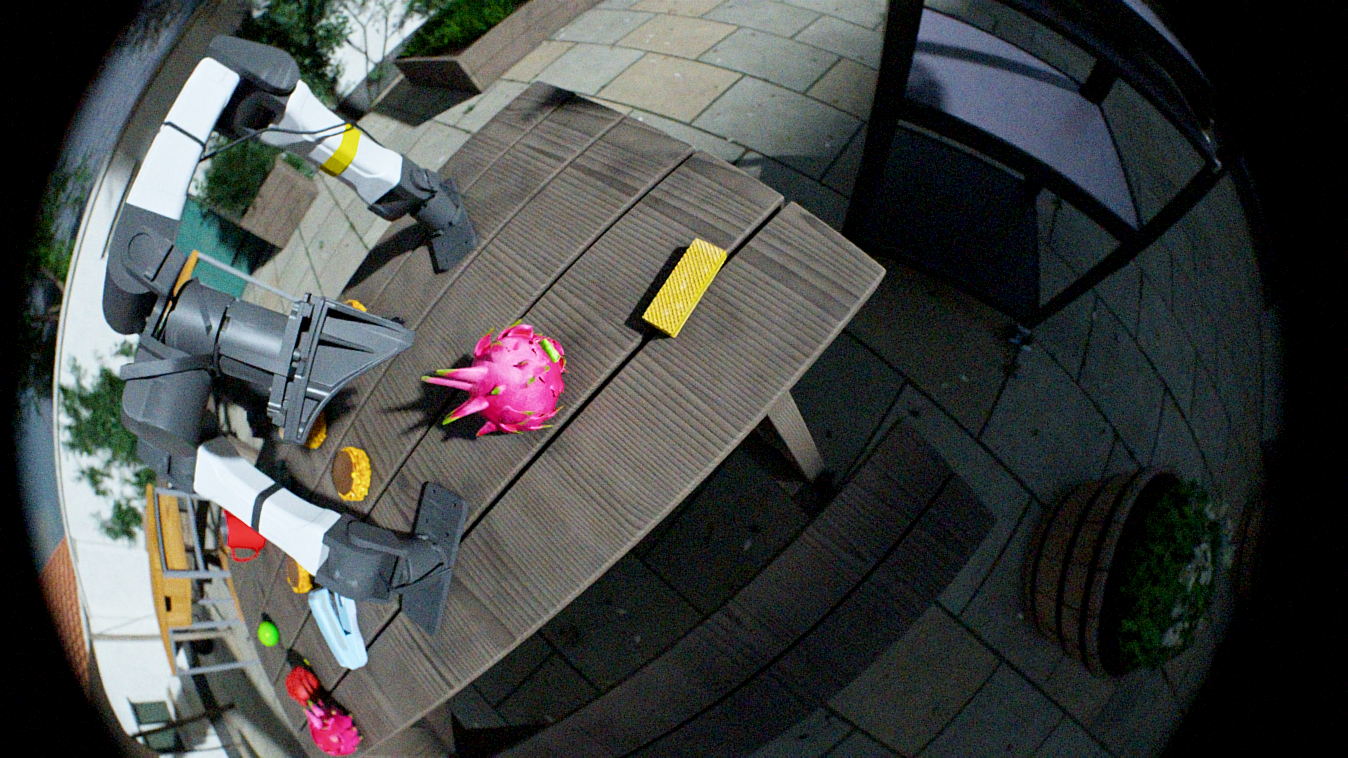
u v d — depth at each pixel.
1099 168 0.325
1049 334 0.857
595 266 0.446
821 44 1.328
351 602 0.448
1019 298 0.754
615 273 0.437
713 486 1.078
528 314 0.457
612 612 1.070
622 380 0.407
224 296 0.159
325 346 0.210
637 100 1.487
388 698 0.404
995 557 0.797
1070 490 0.712
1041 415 0.829
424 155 1.873
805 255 0.384
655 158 0.461
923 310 1.009
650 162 0.462
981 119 0.420
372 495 0.475
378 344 0.242
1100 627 0.376
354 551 0.298
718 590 1.011
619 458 0.391
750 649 0.564
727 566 1.020
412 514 0.447
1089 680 0.502
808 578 0.568
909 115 0.484
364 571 0.306
